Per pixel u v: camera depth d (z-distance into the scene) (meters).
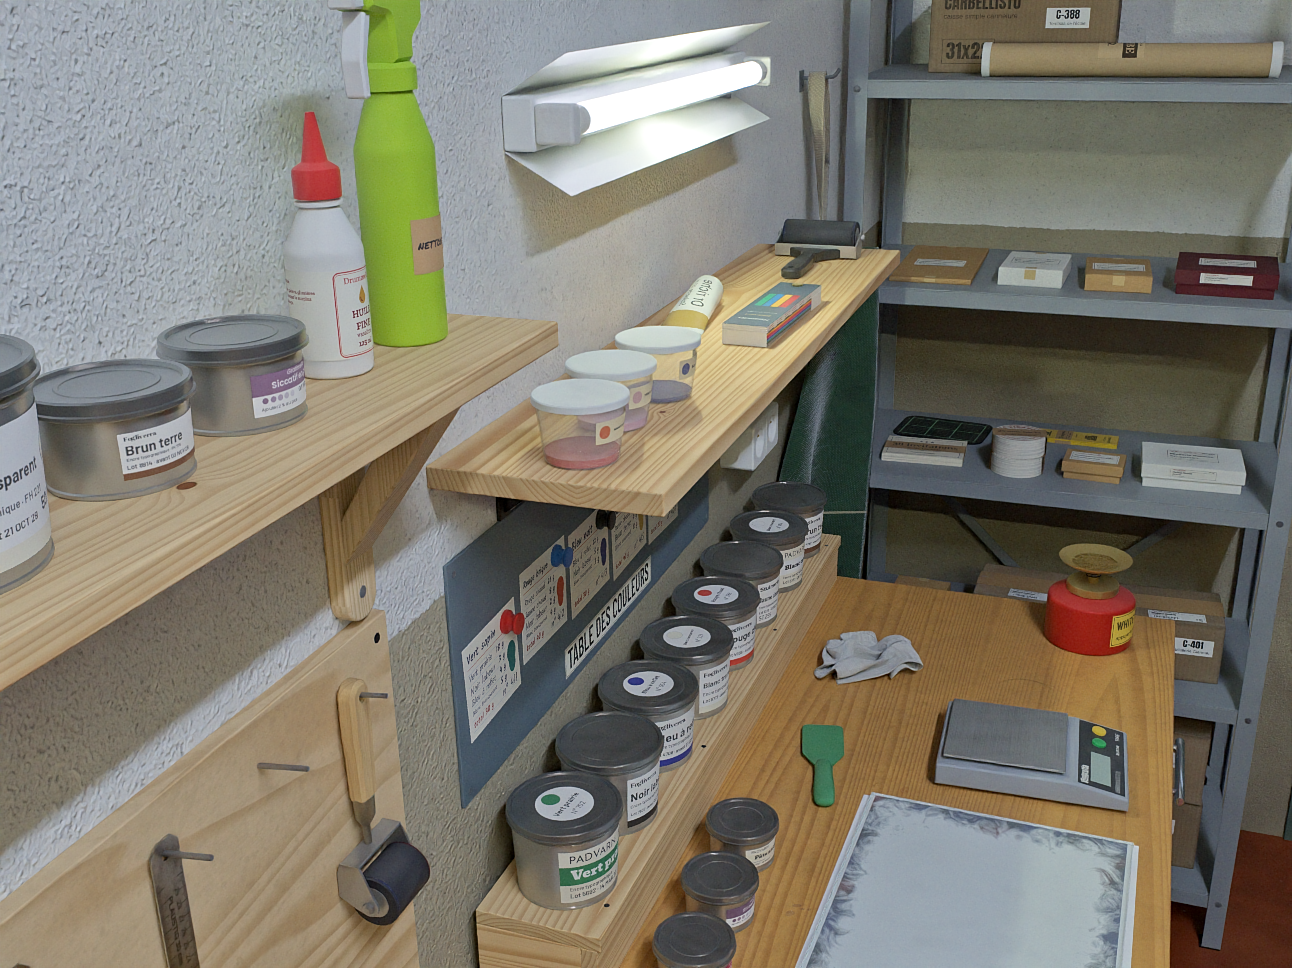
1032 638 1.892
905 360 2.870
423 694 1.137
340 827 1.005
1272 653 2.811
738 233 1.854
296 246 0.771
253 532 0.621
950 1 2.340
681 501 1.732
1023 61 2.242
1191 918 2.697
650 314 1.559
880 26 2.591
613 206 1.417
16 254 0.678
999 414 2.839
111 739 0.783
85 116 0.712
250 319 0.745
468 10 1.083
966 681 1.782
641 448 1.126
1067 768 1.529
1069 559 1.861
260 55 0.842
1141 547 2.785
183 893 0.828
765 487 2.019
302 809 0.954
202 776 0.842
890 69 2.488
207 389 0.691
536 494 1.068
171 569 0.570
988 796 1.536
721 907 1.311
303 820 0.956
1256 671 2.394
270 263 0.875
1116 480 2.439
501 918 1.245
